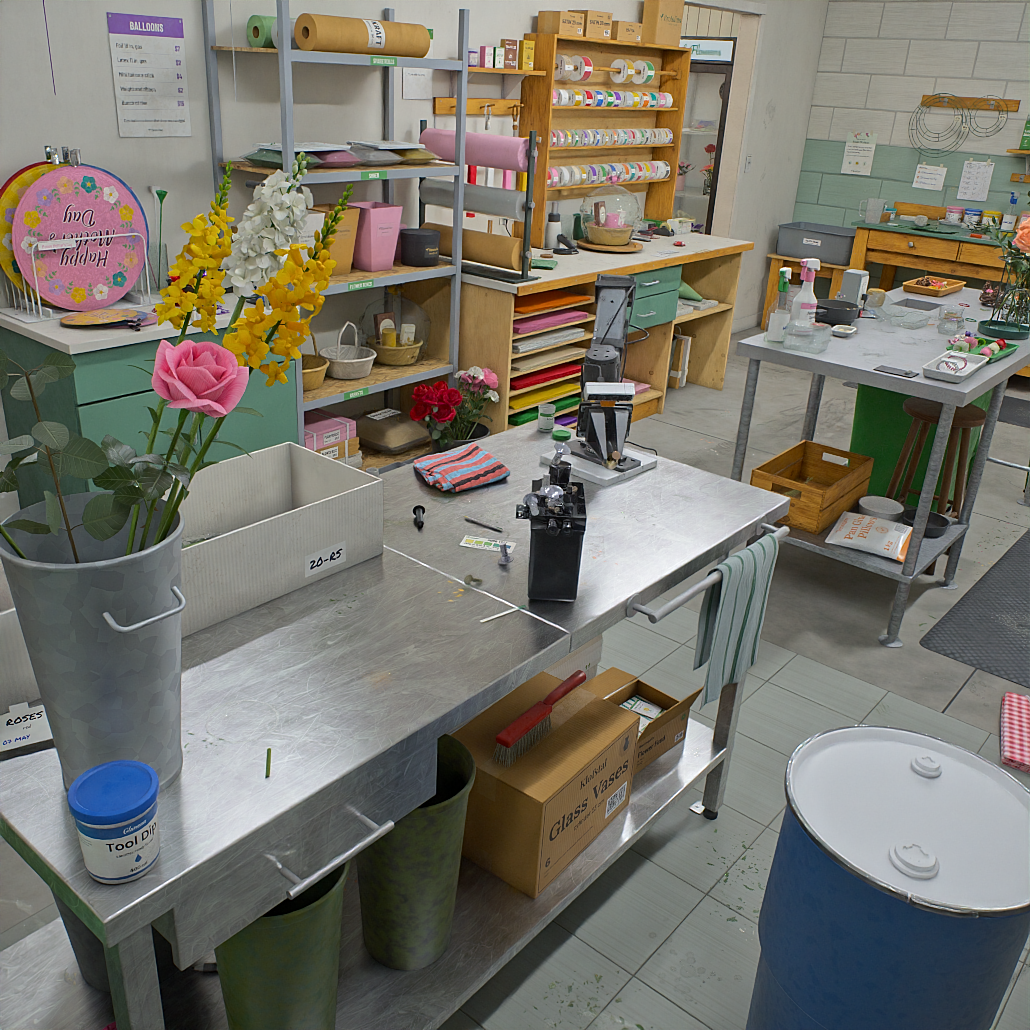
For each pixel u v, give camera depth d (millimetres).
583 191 5378
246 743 1275
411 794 1369
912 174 6848
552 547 1609
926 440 3996
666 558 1830
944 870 1390
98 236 3148
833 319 3556
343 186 4136
